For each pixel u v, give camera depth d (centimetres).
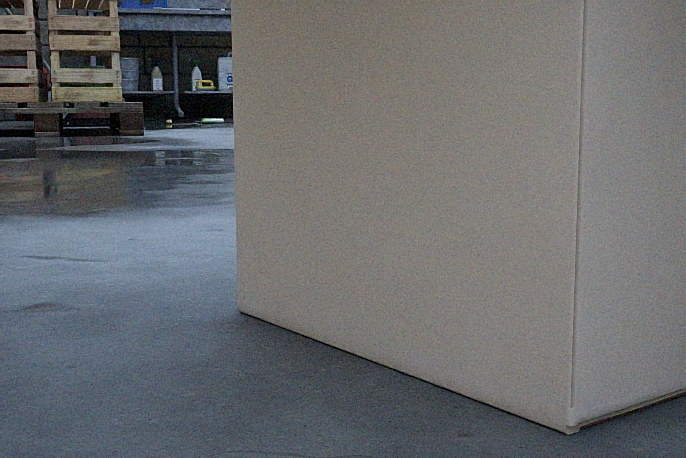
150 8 667.1
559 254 40.5
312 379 49.7
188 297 70.4
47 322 62.7
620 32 39.8
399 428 42.2
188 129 467.3
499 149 42.9
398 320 50.3
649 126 41.8
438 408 44.9
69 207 130.0
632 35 40.3
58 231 106.3
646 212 42.4
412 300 49.2
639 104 41.1
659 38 41.4
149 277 78.4
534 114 40.9
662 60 41.8
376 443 40.4
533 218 41.6
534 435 41.3
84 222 114.0
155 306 67.4
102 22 386.3
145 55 705.2
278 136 58.8
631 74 40.5
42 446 40.3
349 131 52.5
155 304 68.1
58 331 60.3
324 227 55.4
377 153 50.5
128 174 187.0
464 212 45.2
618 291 41.8
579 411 41.1
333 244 54.8
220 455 39.1
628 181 41.3
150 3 667.1
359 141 51.8
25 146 303.4
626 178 41.2
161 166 209.0
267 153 60.1
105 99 391.2
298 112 56.6
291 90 57.1
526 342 42.6
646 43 40.9
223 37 719.3
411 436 41.2
